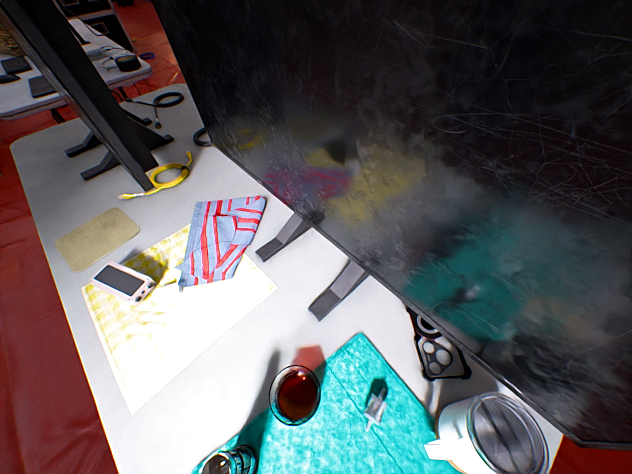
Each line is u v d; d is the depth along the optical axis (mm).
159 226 704
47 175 873
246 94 441
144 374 476
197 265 612
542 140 173
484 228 243
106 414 441
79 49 478
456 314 351
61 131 1055
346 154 333
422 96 216
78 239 684
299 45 287
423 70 204
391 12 198
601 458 914
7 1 364
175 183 797
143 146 641
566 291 219
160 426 427
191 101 1169
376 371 458
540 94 160
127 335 522
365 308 534
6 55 1731
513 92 170
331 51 259
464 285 307
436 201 268
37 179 861
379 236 383
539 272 227
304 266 604
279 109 390
